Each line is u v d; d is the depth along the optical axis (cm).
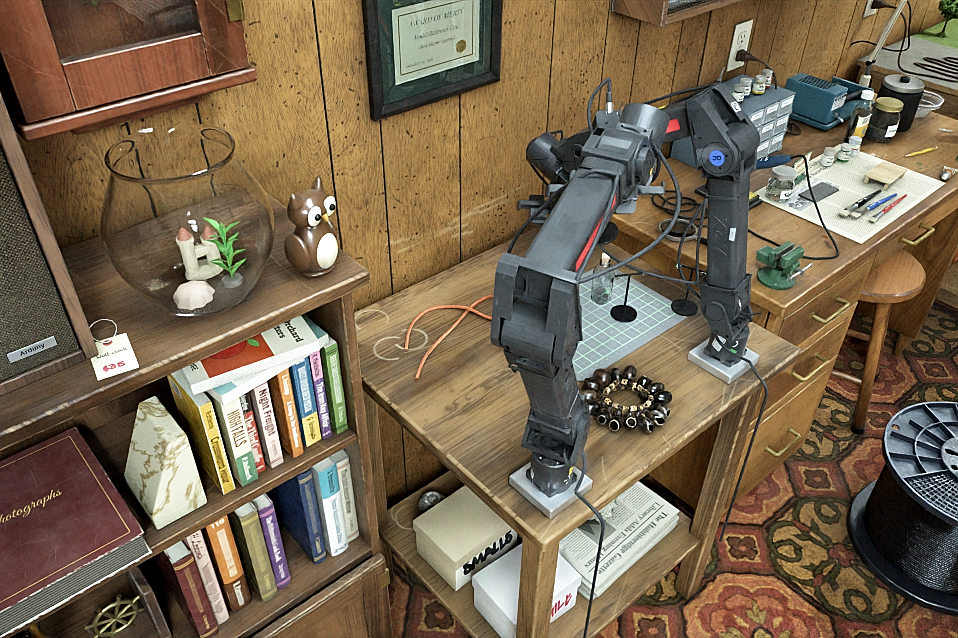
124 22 90.3
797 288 155.2
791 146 203.3
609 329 145.7
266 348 108.4
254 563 127.9
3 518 106.2
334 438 124.3
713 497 165.4
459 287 155.7
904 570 189.0
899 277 211.1
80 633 129.7
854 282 174.7
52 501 108.5
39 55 85.3
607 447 123.4
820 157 198.1
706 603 186.9
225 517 120.5
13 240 79.2
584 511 113.9
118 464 119.6
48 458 114.5
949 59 241.8
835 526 204.5
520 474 116.6
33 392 86.5
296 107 123.8
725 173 117.0
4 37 82.4
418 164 146.2
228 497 115.1
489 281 157.4
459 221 161.0
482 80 144.4
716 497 164.7
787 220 175.0
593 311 149.9
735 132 116.6
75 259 106.4
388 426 178.1
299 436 119.5
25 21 82.9
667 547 173.1
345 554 142.1
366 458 129.4
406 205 149.2
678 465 195.0
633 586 165.5
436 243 159.6
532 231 172.0
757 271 159.5
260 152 123.4
